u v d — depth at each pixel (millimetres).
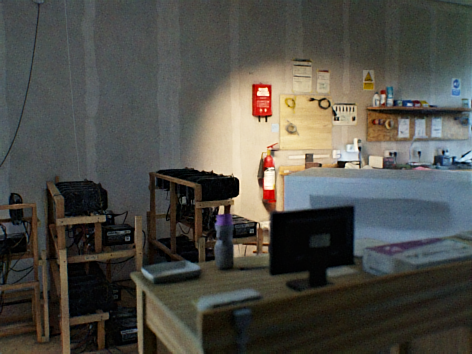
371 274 1401
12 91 3346
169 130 3884
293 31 4351
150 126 3810
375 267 1392
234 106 4134
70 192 2571
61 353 2565
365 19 4716
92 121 3605
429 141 5236
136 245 2523
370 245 1725
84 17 3527
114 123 3680
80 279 2758
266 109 4227
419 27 5051
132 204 3788
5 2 3288
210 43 3993
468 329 1422
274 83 4299
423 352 1817
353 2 4635
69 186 2798
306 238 1229
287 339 1091
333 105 4610
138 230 2521
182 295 1234
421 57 5094
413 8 4993
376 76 4831
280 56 4307
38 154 3451
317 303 1085
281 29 4292
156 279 1320
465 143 5502
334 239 1263
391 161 4700
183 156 3954
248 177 4245
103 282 2602
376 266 1388
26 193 3433
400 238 2413
